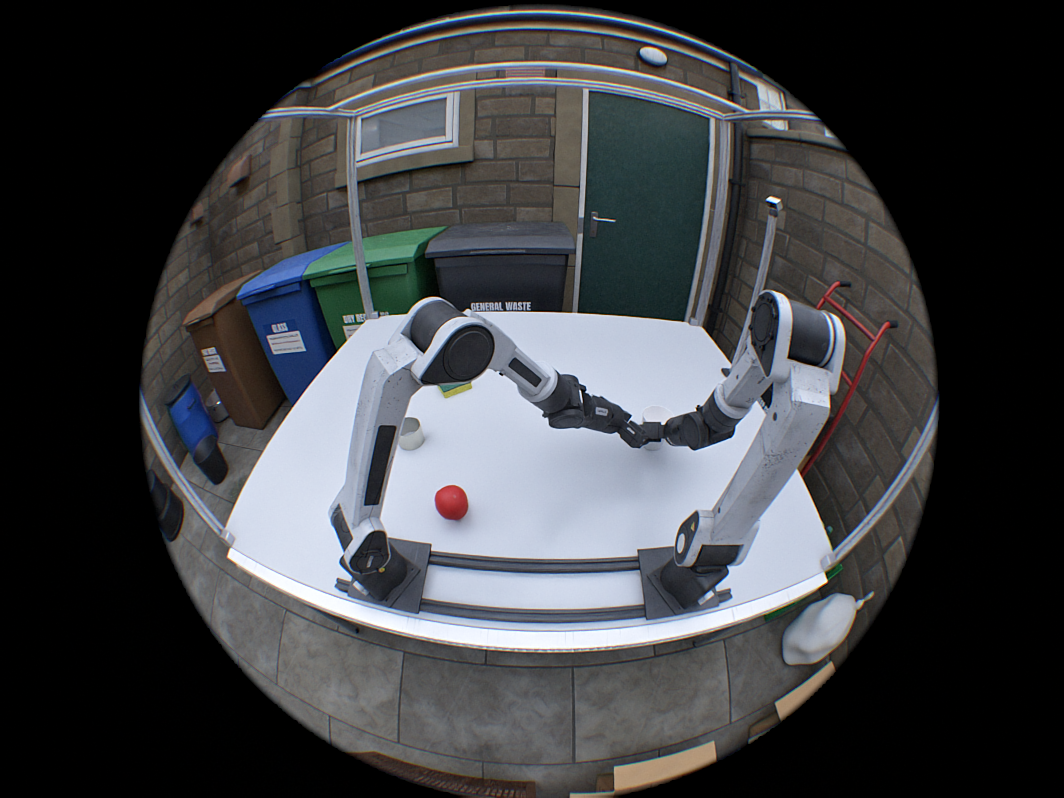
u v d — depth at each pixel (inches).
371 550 13.11
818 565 16.65
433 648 36.38
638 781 12.34
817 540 18.54
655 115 52.57
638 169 63.54
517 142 59.59
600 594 17.94
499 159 62.52
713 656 33.51
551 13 26.66
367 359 38.70
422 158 59.41
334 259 47.00
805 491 22.86
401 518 21.78
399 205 68.39
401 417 11.98
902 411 23.68
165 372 43.40
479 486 24.54
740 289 76.20
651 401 33.03
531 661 36.06
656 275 82.08
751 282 70.12
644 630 15.83
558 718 28.34
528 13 26.69
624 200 69.36
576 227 73.81
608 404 22.23
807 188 37.65
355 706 24.58
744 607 15.87
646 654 35.98
